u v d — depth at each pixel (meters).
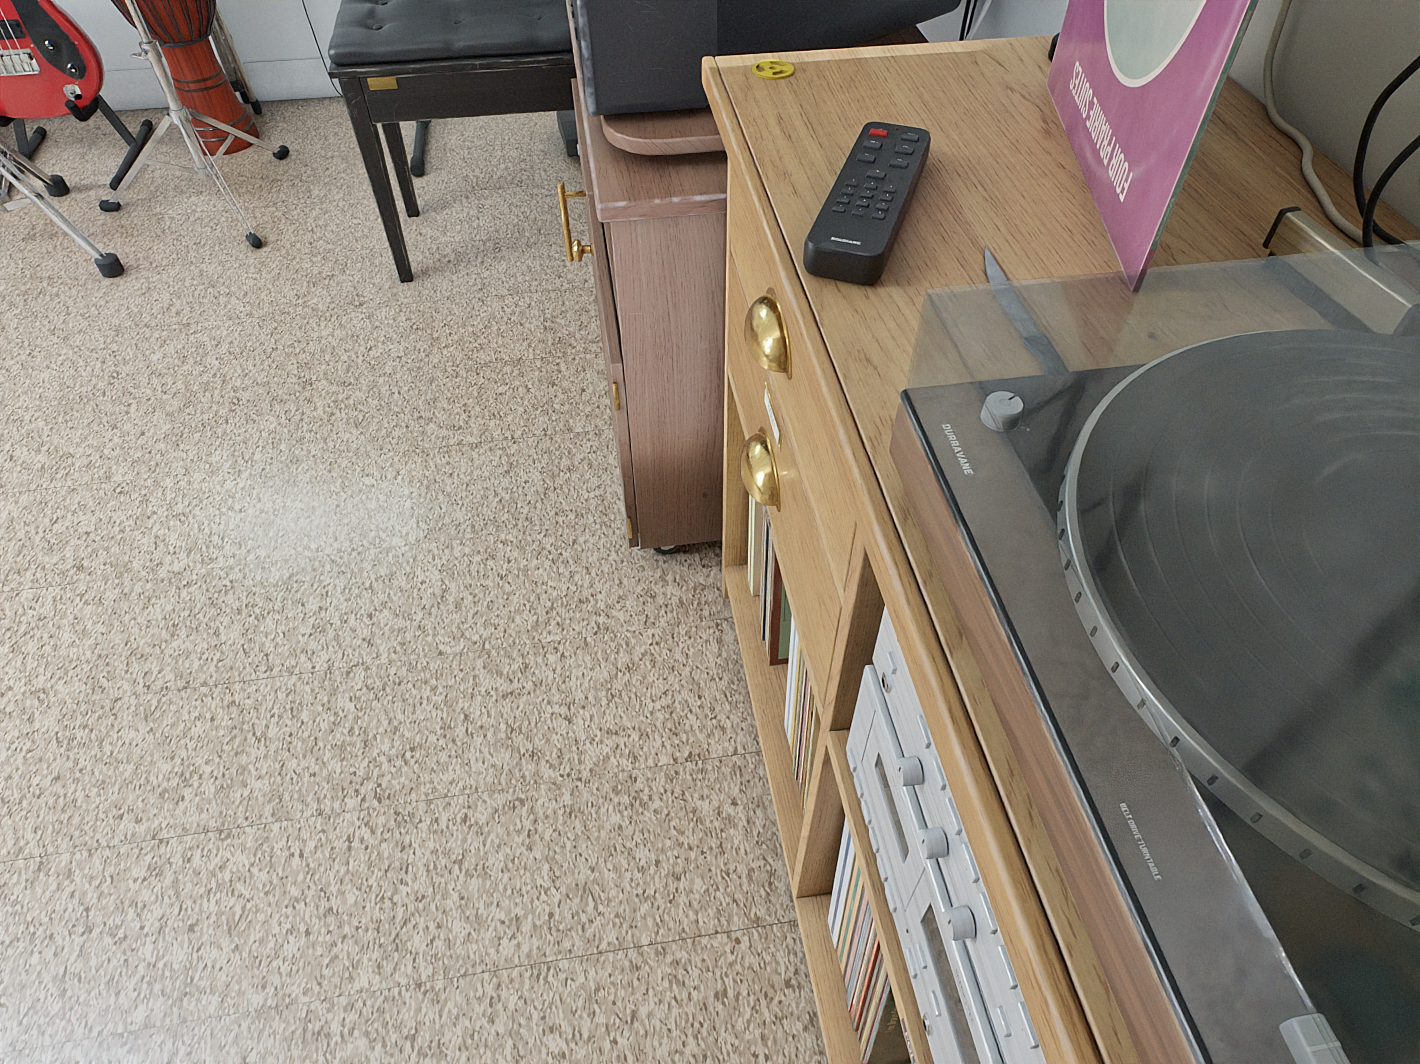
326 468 1.619
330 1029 1.033
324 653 1.364
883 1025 0.848
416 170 2.282
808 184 0.691
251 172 2.309
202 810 1.203
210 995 1.056
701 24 0.935
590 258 2.058
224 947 1.091
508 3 1.744
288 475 1.607
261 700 1.311
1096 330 0.573
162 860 1.159
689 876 1.147
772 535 0.912
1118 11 0.645
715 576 1.462
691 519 1.367
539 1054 1.017
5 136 2.432
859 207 0.622
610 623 1.401
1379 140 0.678
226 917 1.113
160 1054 1.016
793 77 0.814
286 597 1.432
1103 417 0.396
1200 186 0.690
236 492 1.580
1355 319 0.560
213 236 2.114
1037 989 0.327
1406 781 0.286
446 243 2.097
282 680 1.333
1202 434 0.389
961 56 0.845
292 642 1.377
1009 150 0.727
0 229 2.131
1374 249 0.634
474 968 1.076
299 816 1.198
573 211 2.190
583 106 1.108
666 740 1.271
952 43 0.865
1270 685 0.308
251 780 1.231
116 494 1.576
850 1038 0.955
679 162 1.016
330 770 1.240
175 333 1.873
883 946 0.653
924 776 0.547
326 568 1.470
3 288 1.976
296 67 2.522
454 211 2.188
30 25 2.077
